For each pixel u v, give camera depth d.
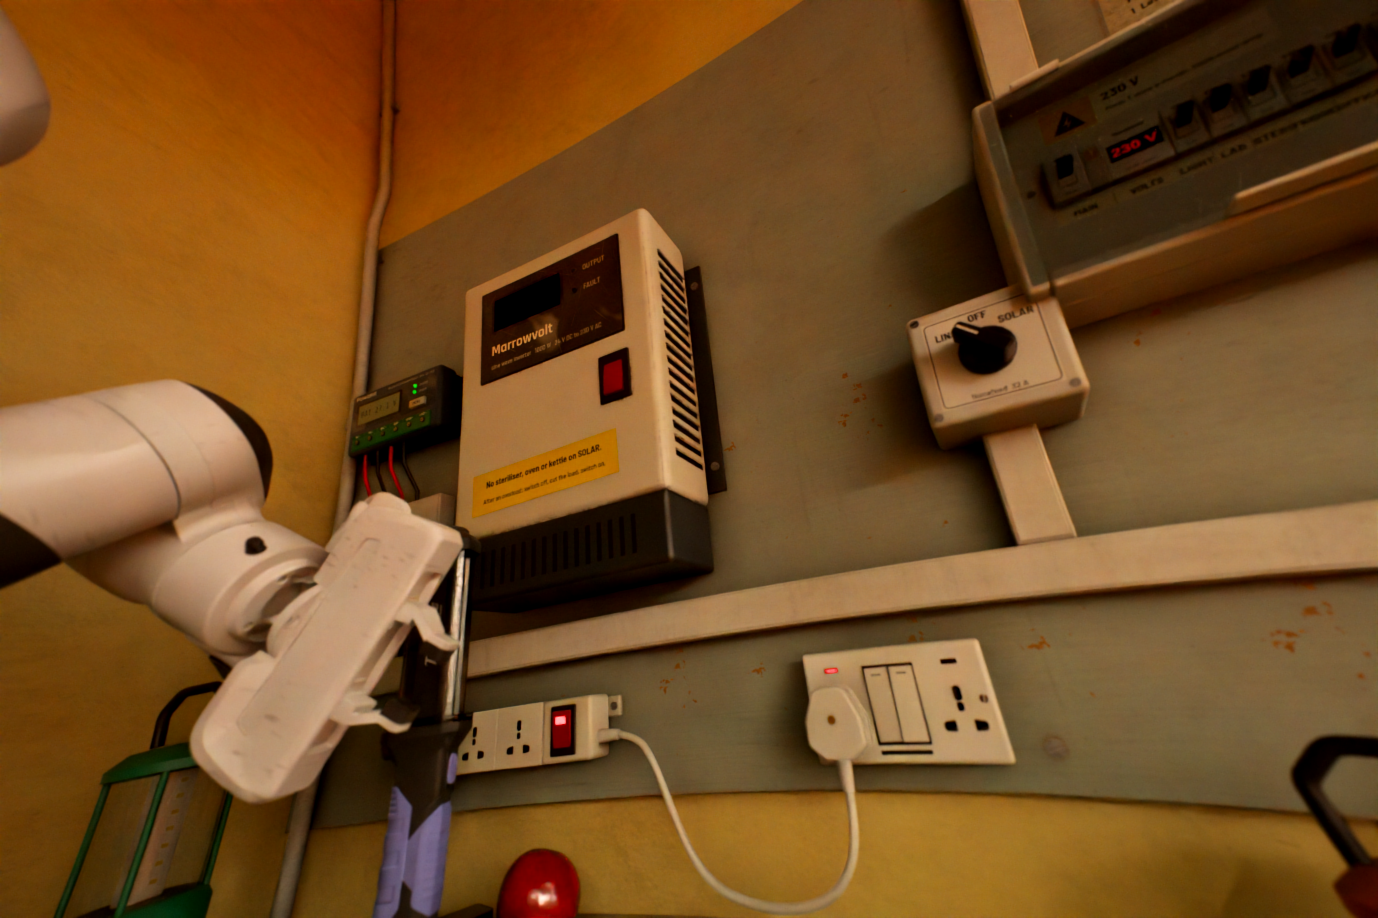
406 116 1.256
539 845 0.669
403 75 1.300
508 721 0.667
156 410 0.441
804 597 0.563
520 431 0.691
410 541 0.463
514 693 0.718
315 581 0.467
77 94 0.869
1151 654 0.467
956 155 0.653
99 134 0.872
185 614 0.452
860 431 0.612
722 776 0.580
